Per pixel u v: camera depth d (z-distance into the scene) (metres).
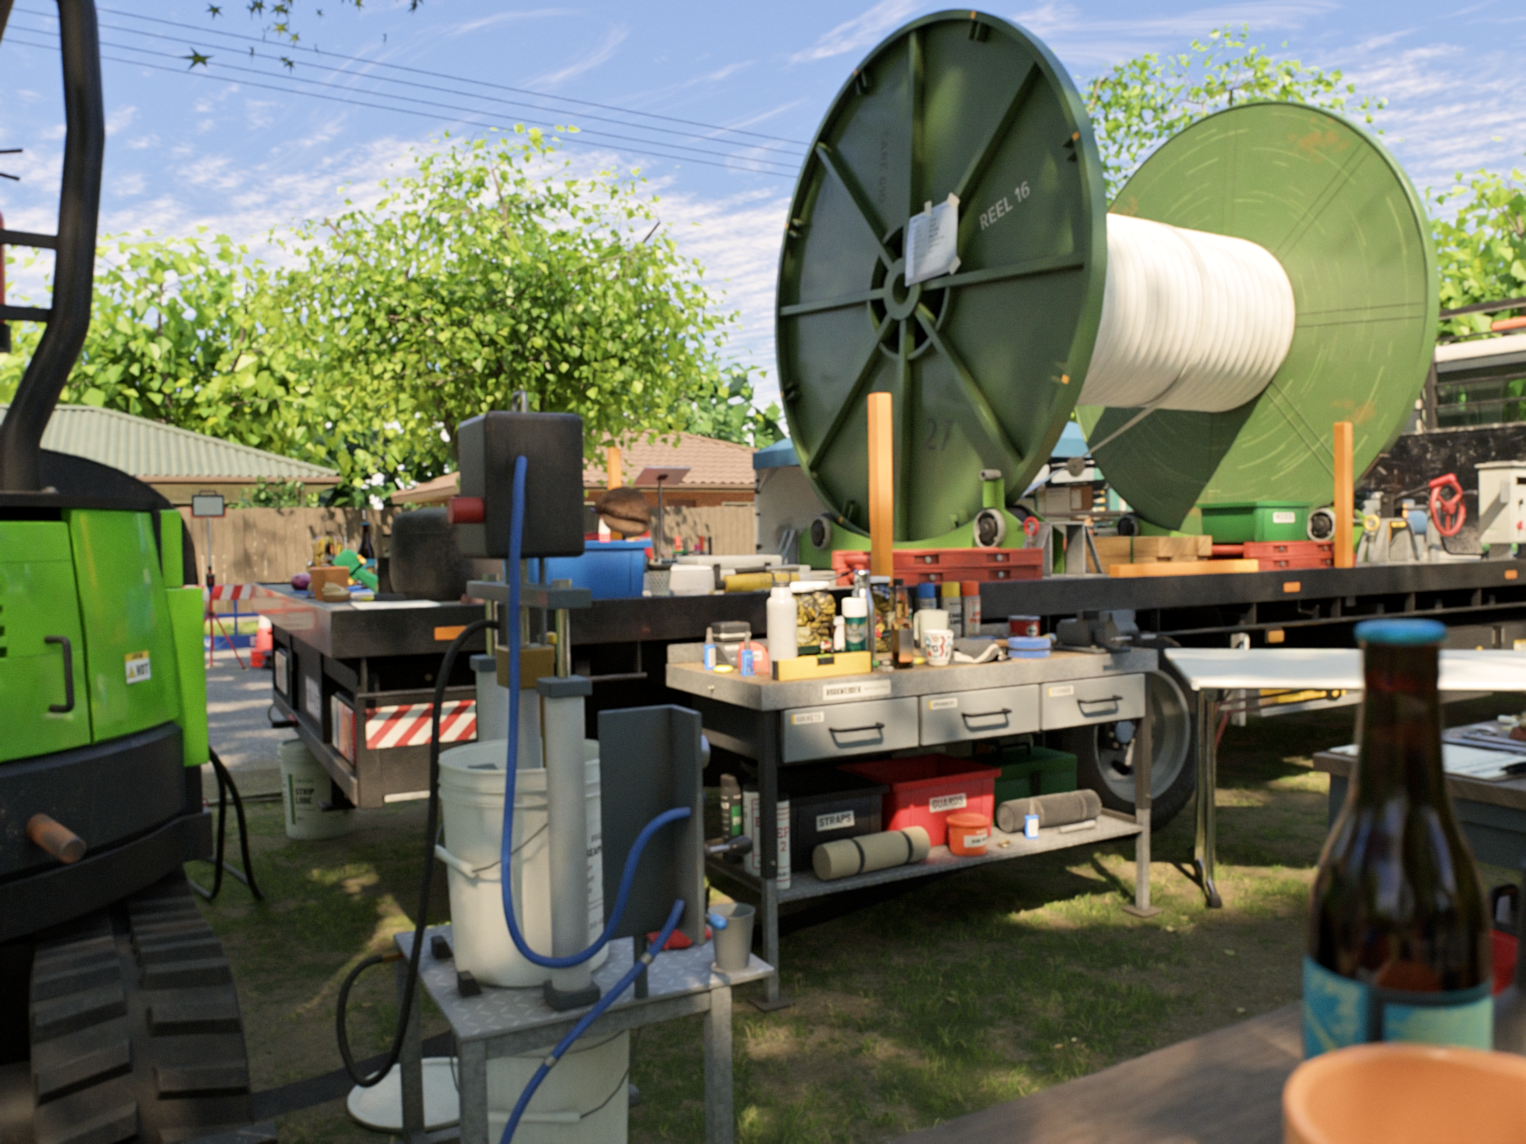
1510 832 1.827
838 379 5.683
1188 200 6.264
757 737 2.879
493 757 2.077
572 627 3.106
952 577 3.861
